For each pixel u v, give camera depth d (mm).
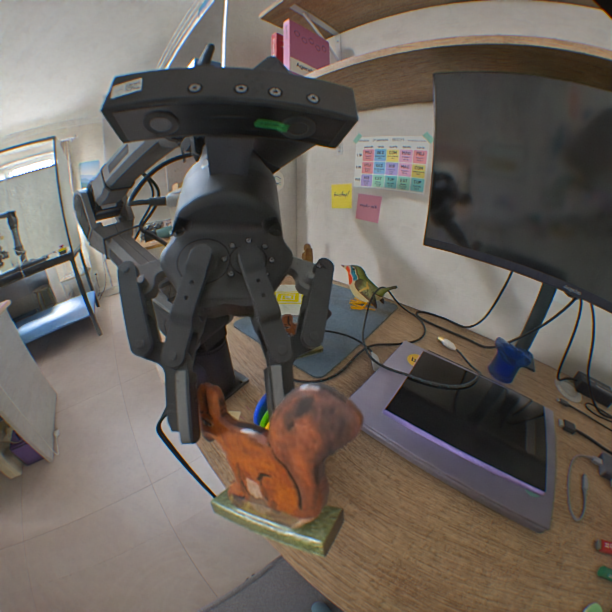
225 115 78
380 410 270
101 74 918
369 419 259
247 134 94
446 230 311
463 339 433
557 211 165
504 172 204
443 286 493
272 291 119
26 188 1175
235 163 111
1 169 1048
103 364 1372
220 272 122
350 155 537
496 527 118
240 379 346
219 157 106
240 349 424
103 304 2328
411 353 371
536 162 161
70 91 915
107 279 2736
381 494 188
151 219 1765
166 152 198
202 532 571
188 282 110
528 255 221
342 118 82
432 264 497
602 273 132
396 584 101
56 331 1744
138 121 68
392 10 210
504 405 232
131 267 109
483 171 227
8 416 464
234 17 288
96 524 477
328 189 639
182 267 118
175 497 681
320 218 707
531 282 323
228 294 119
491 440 192
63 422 869
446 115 223
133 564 391
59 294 2043
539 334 331
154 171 150
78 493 562
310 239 774
